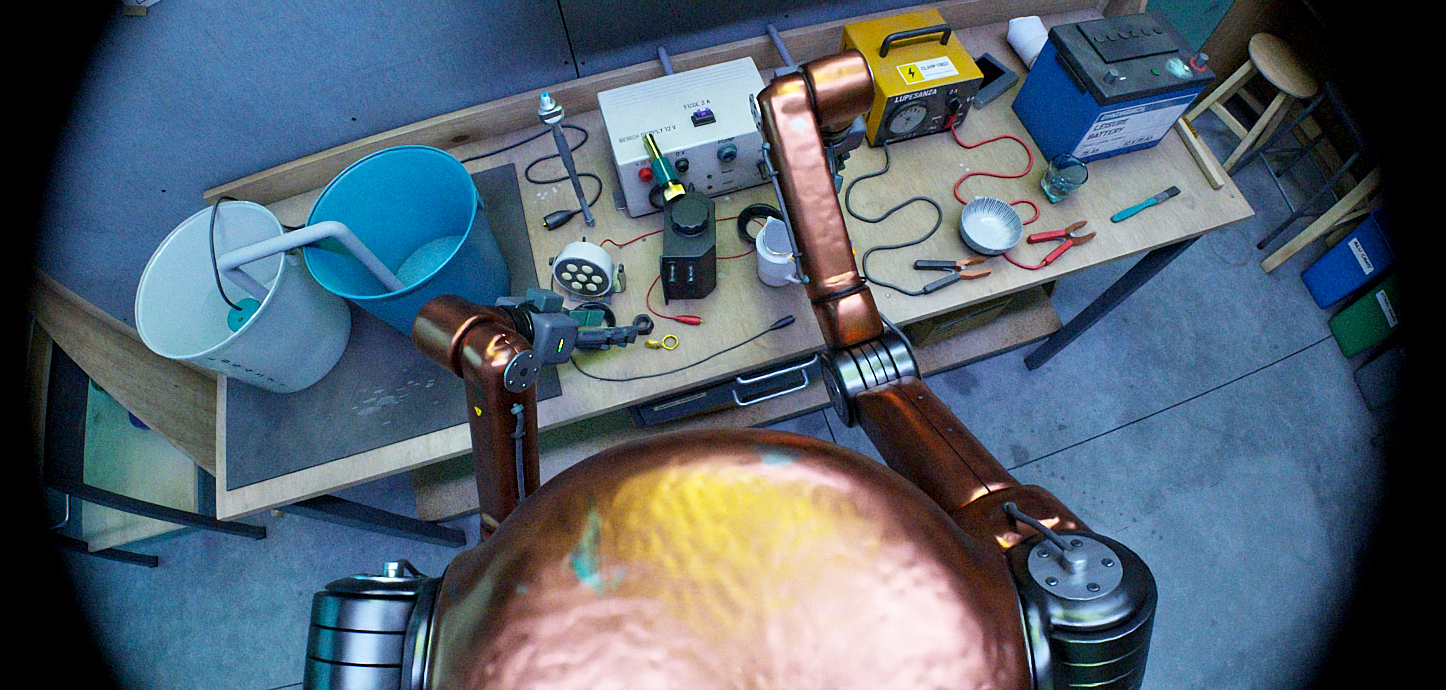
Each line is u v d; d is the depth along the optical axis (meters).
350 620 0.367
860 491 0.358
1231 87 2.017
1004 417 1.816
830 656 0.317
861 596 0.329
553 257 1.022
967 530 0.457
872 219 1.033
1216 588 1.591
